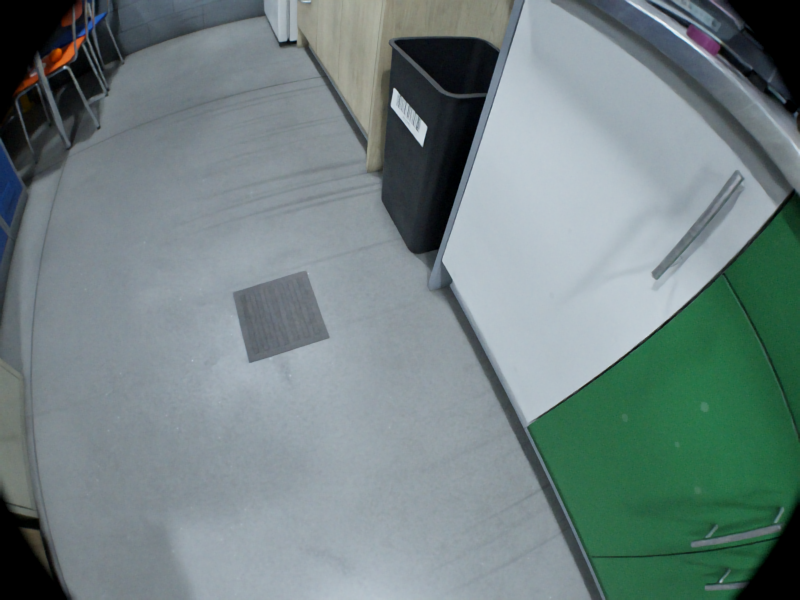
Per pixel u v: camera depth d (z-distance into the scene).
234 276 1.090
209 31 1.999
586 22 0.369
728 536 0.297
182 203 1.205
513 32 0.498
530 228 0.645
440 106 0.751
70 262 1.031
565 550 0.813
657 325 0.440
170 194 1.221
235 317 1.028
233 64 1.728
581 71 0.418
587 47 0.389
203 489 0.793
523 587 0.759
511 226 0.695
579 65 0.417
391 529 0.815
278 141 1.405
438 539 0.813
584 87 0.427
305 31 1.611
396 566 0.770
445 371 1.030
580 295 0.575
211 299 1.044
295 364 0.988
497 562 0.792
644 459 0.501
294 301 1.072
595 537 0.651
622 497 0.561
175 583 0.652
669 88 0.310
